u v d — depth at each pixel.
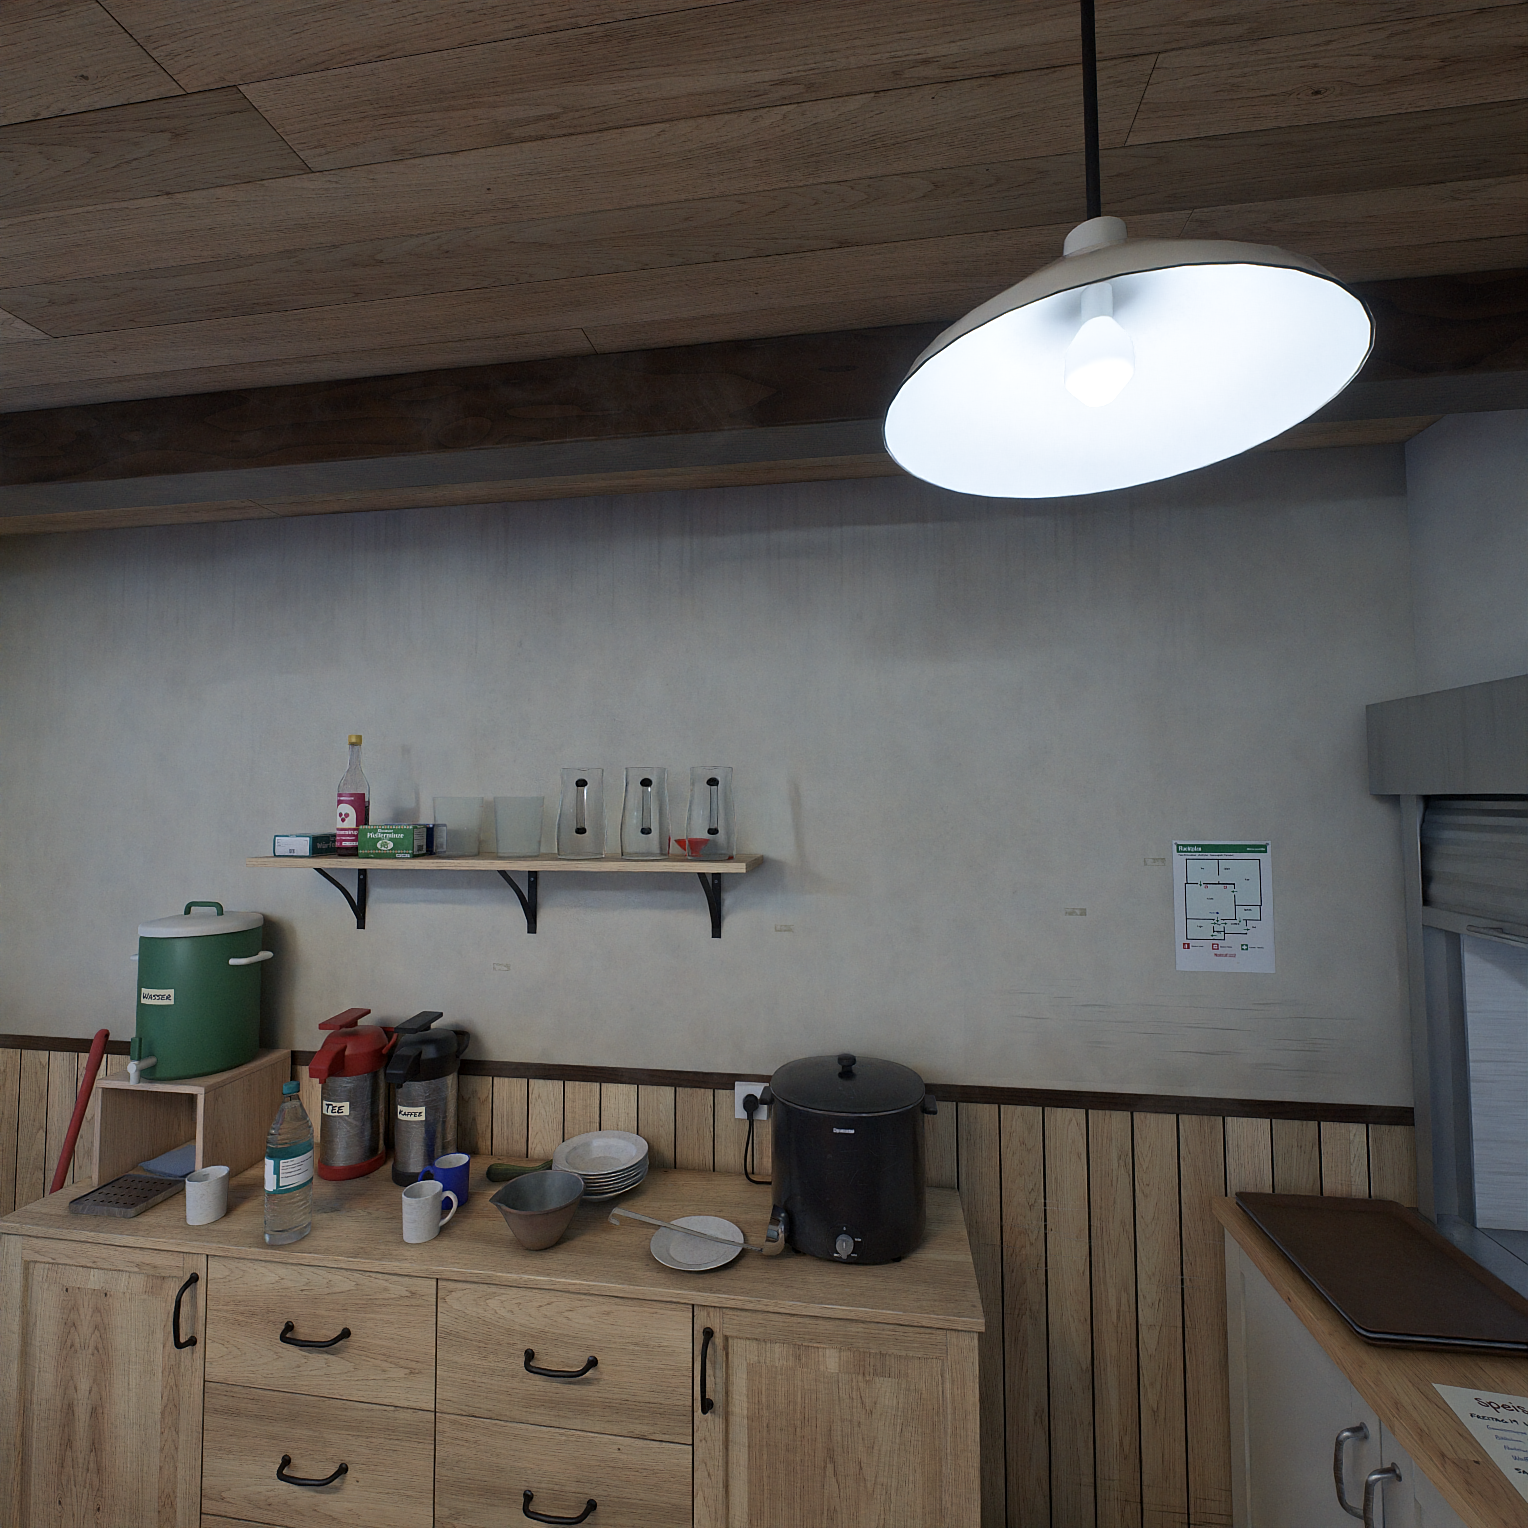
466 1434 1.478
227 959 1.879
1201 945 1.735
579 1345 1.453
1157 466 0.802
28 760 2.247
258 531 2.167
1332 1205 1.578
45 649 2.257
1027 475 0.842
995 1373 1.757
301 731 2.114
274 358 1.380
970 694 1.844
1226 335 0.667
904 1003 1.830
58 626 2.254
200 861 2.141
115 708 2.210
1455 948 1.585
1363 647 1.717
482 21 0.783
